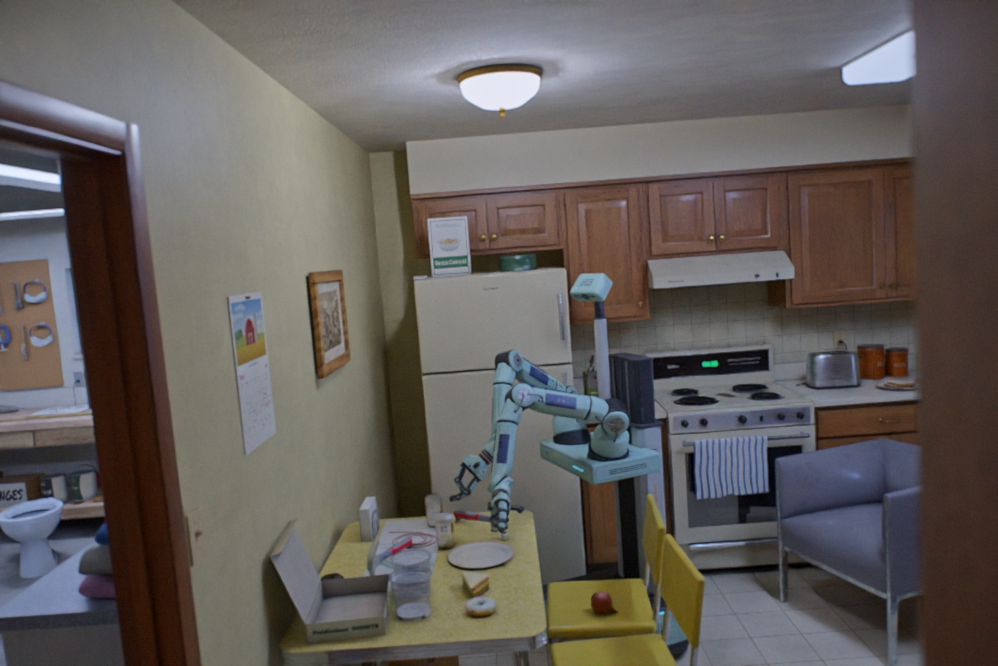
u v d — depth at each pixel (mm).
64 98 1325
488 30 2254
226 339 2013
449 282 3857
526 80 2707
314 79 2681
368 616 2319
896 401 4090
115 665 2124
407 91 2981
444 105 3307
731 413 4034
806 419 4036
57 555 5226
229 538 1931
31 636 2116
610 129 4210
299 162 2907
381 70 2627
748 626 3584
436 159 4229
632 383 3311
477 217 4270
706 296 4629
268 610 2183
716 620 3663
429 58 2518
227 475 1949
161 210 1679
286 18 2010
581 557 3999
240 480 2039
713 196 4263
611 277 4302
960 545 504
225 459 1944
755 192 4258
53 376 5988
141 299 1547
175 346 1699
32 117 1211
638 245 4283
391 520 3175
